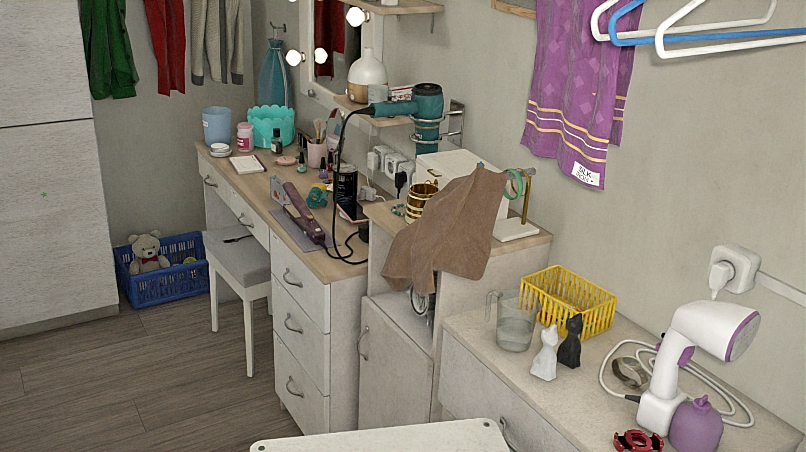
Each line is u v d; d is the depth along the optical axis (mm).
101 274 2982
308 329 2180
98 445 2435
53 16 2529
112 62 3028
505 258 1772
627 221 1608
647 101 1500
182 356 2898
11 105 2571
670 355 1249
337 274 2012
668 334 1243
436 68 2150
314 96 2861
